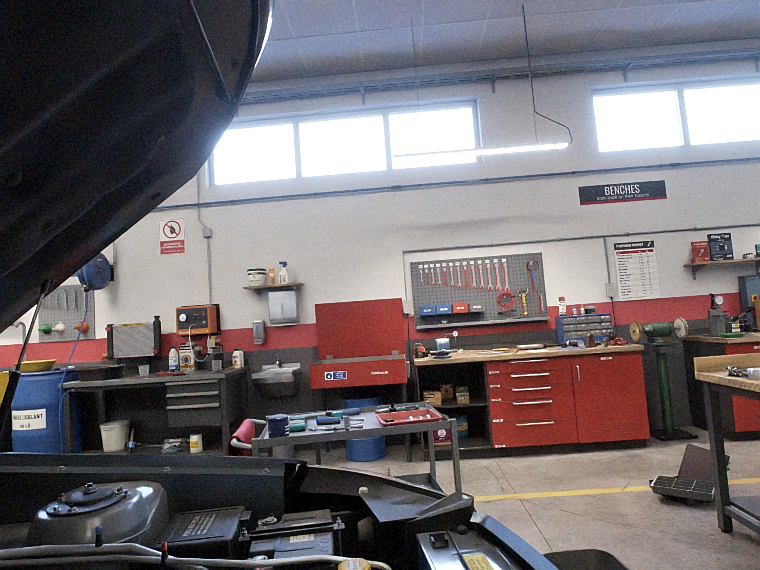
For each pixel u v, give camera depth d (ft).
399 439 15.823
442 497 3.412
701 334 15.475
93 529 3.034
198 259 16.632
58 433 14.645
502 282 15.921
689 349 15.187
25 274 3.462
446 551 2.915
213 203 16.557
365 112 17.055
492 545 2.947
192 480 3.800
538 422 13.501
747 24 15.365
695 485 9.575
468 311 15.806
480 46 15.757
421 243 16.271
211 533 3.264
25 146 2.623
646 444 13.490
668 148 16.404
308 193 16.417
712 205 15.861
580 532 8.684
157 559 2.820
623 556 7.721
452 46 15.647
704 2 14.056
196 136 3.722
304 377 16.137
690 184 15.950
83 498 3.232
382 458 14.390
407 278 16.207
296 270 16.424
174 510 3.760
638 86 16.620
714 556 7.470
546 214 16.126
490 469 12.636
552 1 13.650
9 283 3.418
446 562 2.783
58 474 3.628
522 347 14.629
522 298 15.731
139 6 2.364
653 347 14.438
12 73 2.148
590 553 7.275
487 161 16.364
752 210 15.779
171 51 2.830
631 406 13.401
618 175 16.098
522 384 13.603
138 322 16.576
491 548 2.905
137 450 15.171
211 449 14.685
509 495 10.730
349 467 13.720
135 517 3.260
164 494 3.716
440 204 16.337
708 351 14.214
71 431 14.369
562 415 13.482
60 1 2.030
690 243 15.806
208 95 3.460
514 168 16.298
